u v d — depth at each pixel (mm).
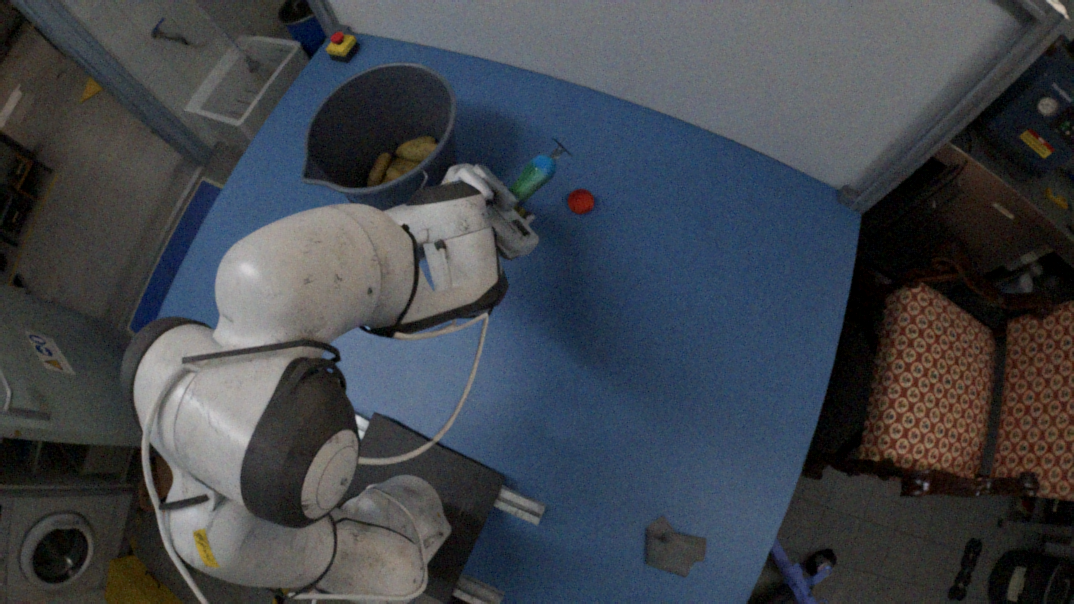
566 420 922
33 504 984
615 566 841
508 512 843
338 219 346
